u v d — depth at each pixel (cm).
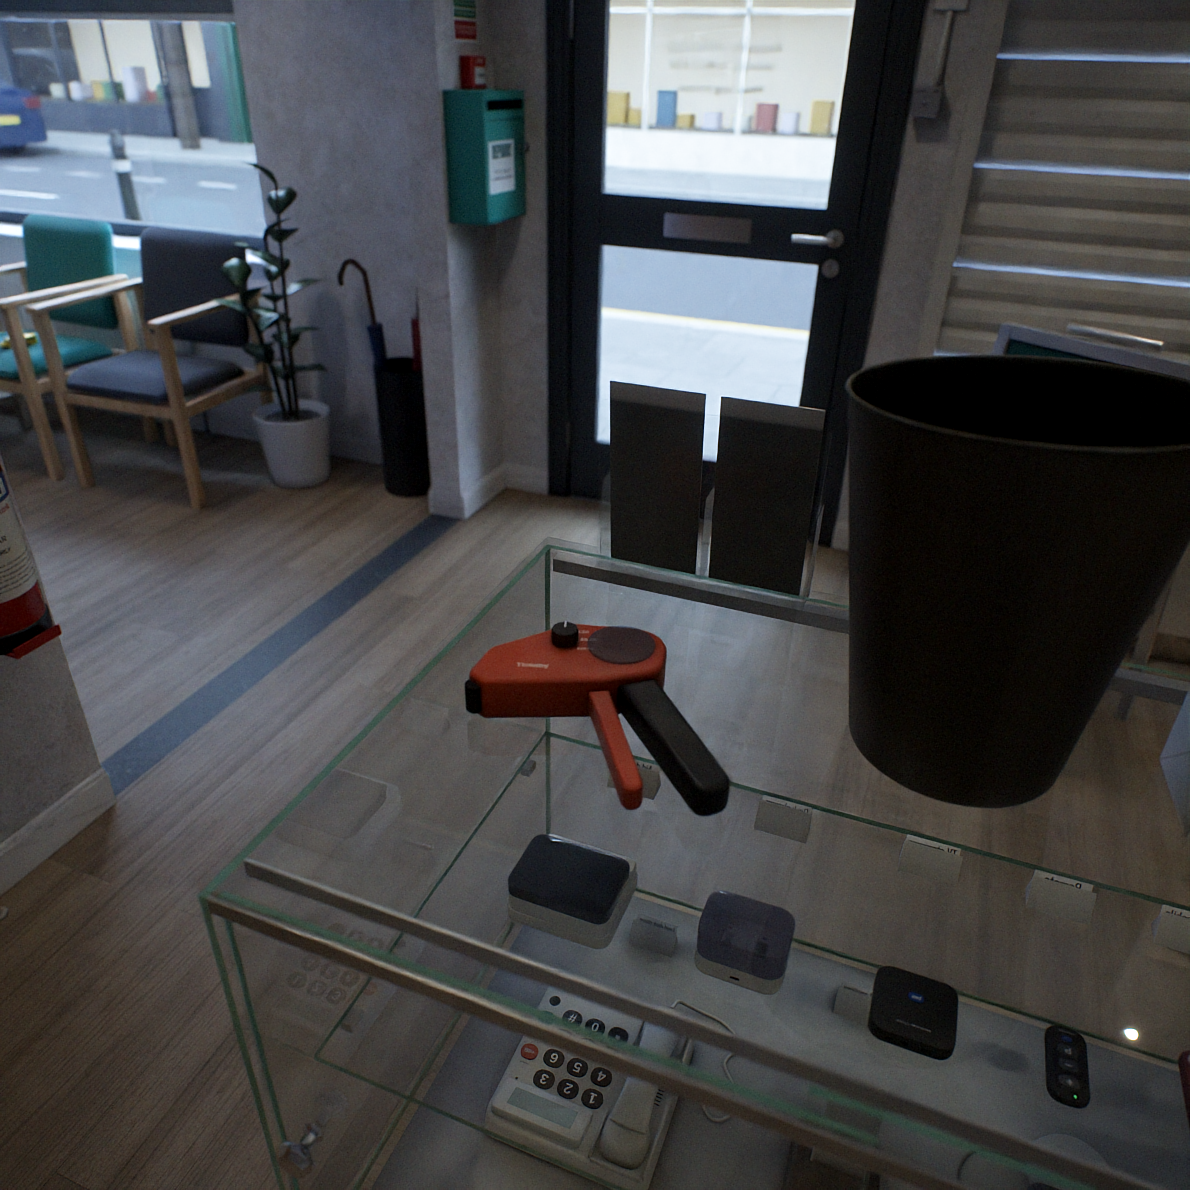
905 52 245.5
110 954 168.6
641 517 98.9
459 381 309.9
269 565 298.6
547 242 306.0
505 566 301.9
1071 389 70.7
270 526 323.4
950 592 60.9
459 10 264.8
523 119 287.2
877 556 63.9
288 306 358.6
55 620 266.8
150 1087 147.1
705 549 315.9
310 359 366.4
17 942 170.4
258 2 306.6
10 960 167.0
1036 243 251.6
